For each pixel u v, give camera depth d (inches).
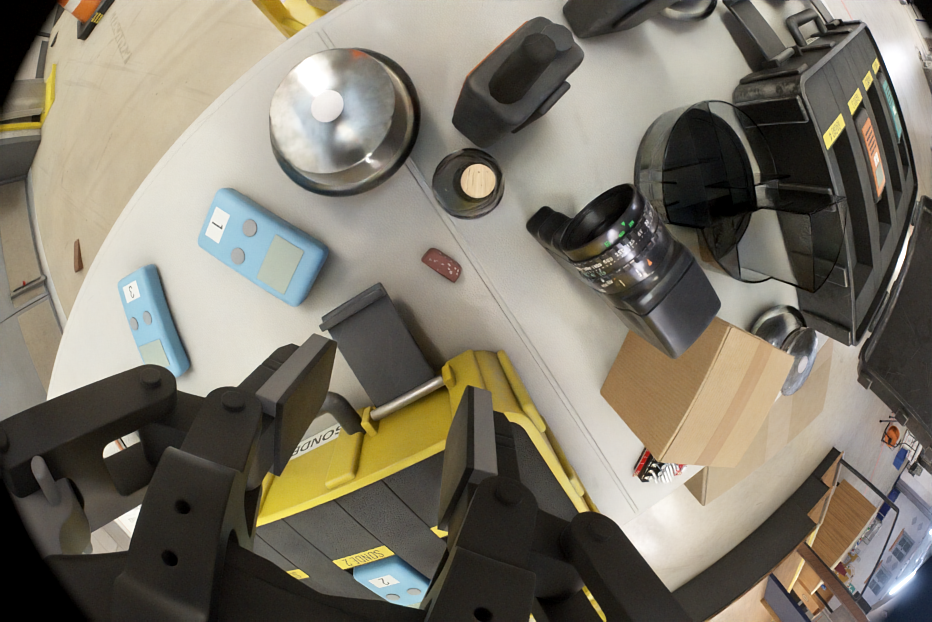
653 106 10.57
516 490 2.57
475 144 9.85
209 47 29.11
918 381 7.19
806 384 27.61
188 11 26.25
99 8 15.64
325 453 9.95
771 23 10.12
